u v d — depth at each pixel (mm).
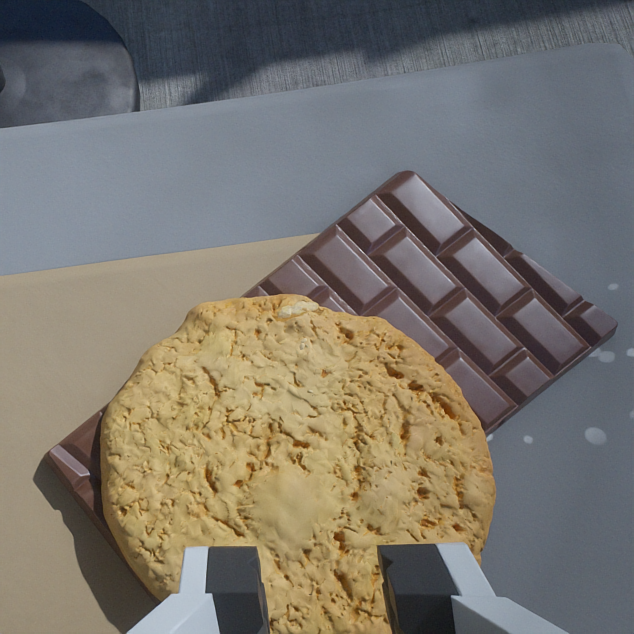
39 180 250
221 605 127
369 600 176
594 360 206
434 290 211
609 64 237
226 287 227
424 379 192
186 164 245
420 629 119
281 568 180
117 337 226
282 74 1120
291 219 233
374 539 180
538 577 189
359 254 218
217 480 187
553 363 200
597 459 197
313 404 192
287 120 245
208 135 247
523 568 190
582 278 214
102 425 205
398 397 191
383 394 192
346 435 189
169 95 1134
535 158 229
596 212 221
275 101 249
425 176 232
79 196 246
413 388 194
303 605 176
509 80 239
